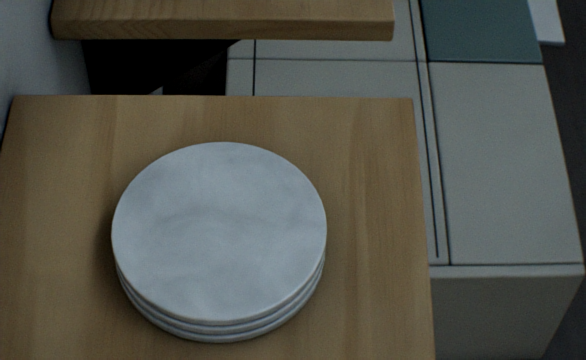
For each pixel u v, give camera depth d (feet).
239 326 1.382
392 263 1.484
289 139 1.648
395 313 1.428
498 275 2.727
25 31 1.849
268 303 1.379
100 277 1.493
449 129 3.073
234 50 3.334
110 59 2.417
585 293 3.353
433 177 2.957
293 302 1.404
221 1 2.013
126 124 1.686
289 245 1.439
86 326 1.439
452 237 2.815
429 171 2.971
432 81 3.208
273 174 1.523
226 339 1.399
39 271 1.504
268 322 1.398
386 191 1.571
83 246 1.531
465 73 3.223
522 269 2.729
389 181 1.583
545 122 3.073
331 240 1.517
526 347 3.080
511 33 3.336
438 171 2.973
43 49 1.998
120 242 1.456
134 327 1.436
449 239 2.814
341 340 1.405
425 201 2.902
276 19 1.978
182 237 1.457
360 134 1.648
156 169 1.540
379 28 1.979
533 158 2.983
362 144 1.634
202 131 1.668
